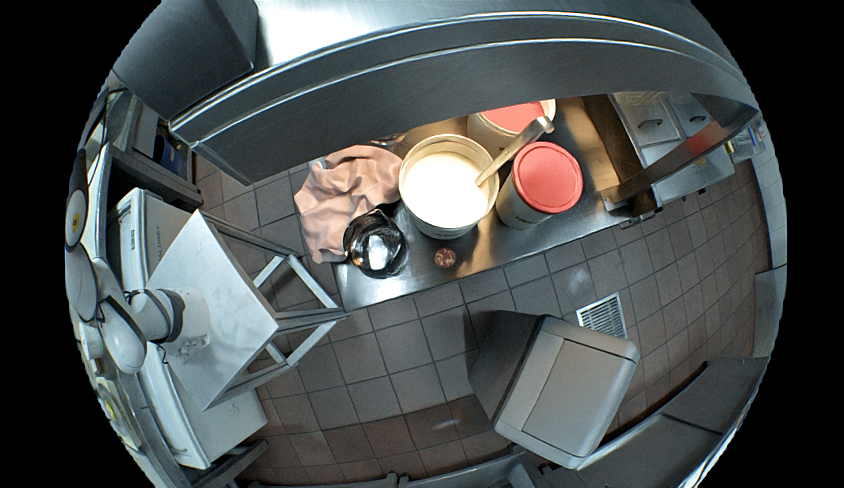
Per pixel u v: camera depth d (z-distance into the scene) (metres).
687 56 0.077
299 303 1.507
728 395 0.831
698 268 1.530
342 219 0.612
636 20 0.063
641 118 0.694
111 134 0.950
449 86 0.089
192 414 0.821
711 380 1.127
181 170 1.458
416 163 0.554
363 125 0.097
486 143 0.582
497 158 0.461
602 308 1.515
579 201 0.627
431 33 0.064
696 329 1.477
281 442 1.401
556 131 0.648
